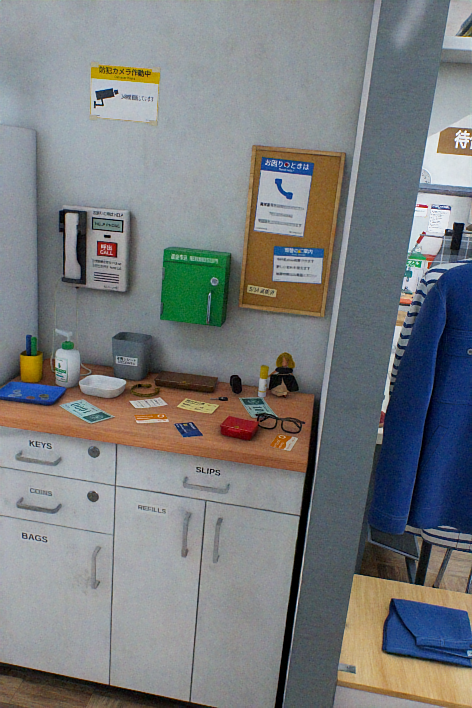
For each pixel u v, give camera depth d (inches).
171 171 70.01
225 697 66.50
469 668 57.28
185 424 62.03
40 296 77.10
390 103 39.18
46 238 74.81
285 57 64.68
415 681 55.21
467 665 57.05
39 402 63.51
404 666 56.83
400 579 96.90
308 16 63.23
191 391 71.45
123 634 66.43
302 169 66.99
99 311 76.33
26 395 65.55
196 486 58.12
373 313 43.11
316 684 52.87
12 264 69.38
